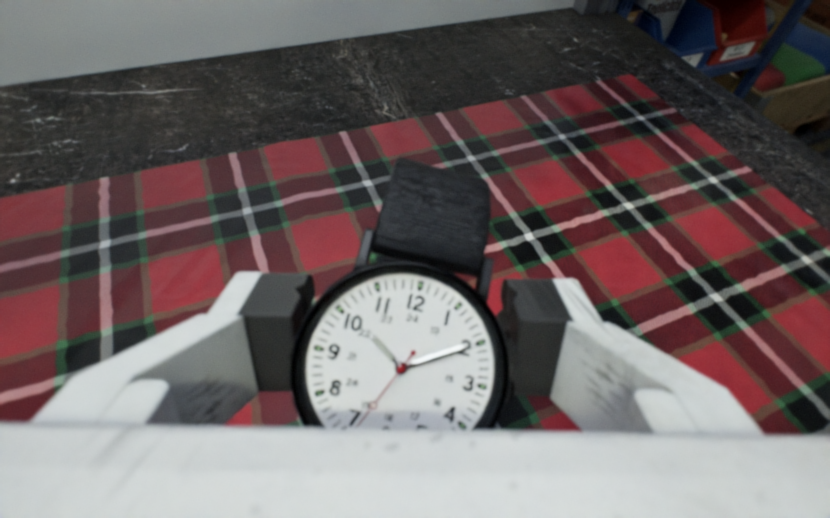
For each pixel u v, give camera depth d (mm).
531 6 866
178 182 531
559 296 85
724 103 719
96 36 624
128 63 664
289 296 83
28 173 525
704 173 605
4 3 561
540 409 391
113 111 605
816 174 622
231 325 75
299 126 612
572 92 708
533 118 658
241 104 634
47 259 453
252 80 672
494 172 579
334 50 741
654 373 65
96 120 592
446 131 625
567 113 671
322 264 468
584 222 534
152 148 565
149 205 506
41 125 578
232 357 77
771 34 1513
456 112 654
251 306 80
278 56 718
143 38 648
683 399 61
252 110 627
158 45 663
